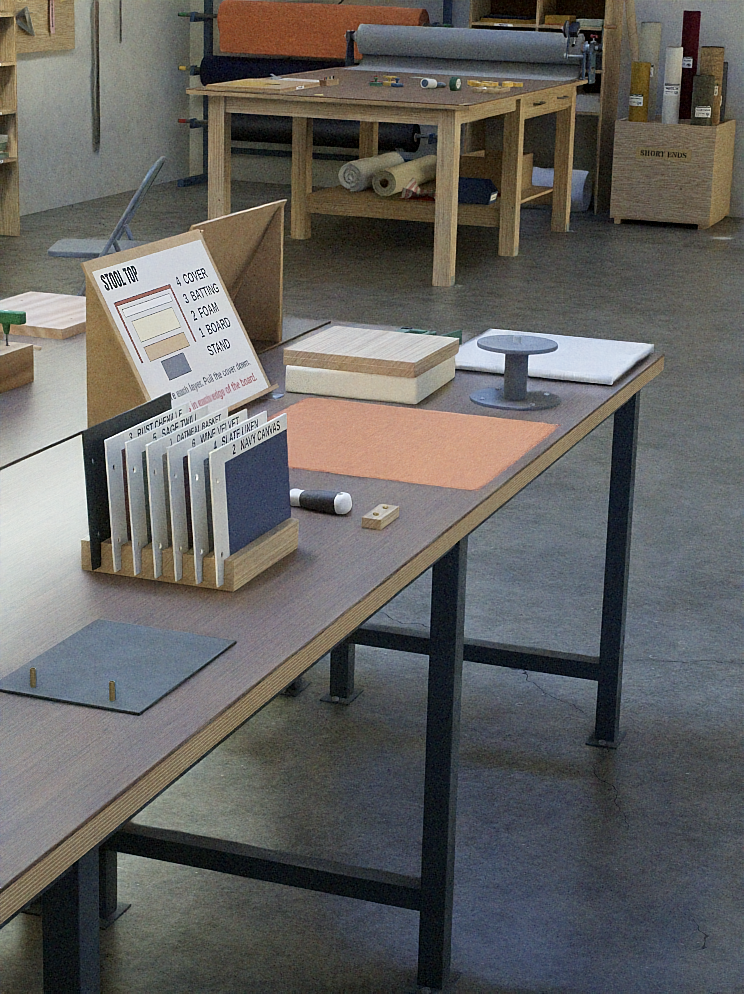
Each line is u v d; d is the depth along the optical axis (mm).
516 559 5737
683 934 3605
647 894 3751
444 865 3321
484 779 4240
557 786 4216
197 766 4265
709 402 7747
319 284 10072
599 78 13025
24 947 3494
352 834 3965
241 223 4051
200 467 2650
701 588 5527
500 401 3759
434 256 10088
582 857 3894
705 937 3596
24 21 11826
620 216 12481
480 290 10031
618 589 4351
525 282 10298
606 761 4350
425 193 11458
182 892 3708
